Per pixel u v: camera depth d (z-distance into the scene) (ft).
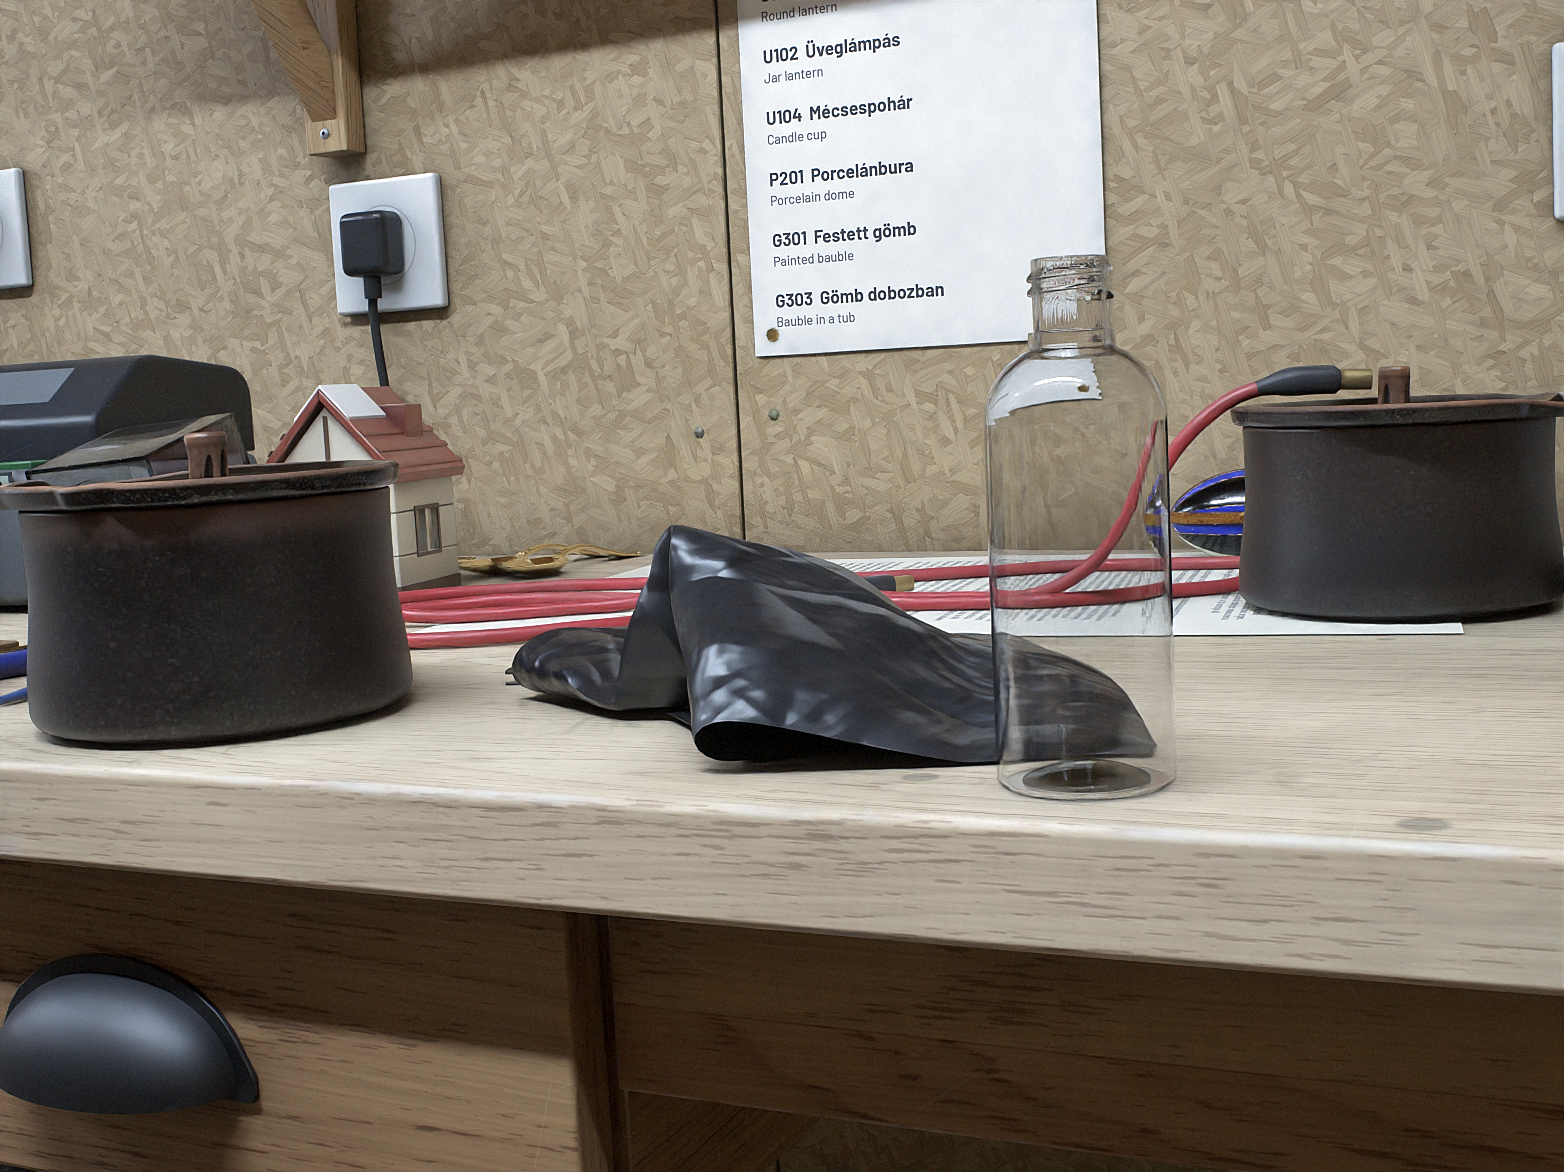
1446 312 2.953
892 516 3.411
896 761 1.518
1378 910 1.190
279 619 1.762
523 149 3.652
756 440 3.511
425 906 1.606
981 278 3.273
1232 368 3.111
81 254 4.187
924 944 1.459
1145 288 3.158
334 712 1.798
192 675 1.730
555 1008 1.560
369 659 1.838
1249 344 3.094
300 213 3.906
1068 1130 1.426
